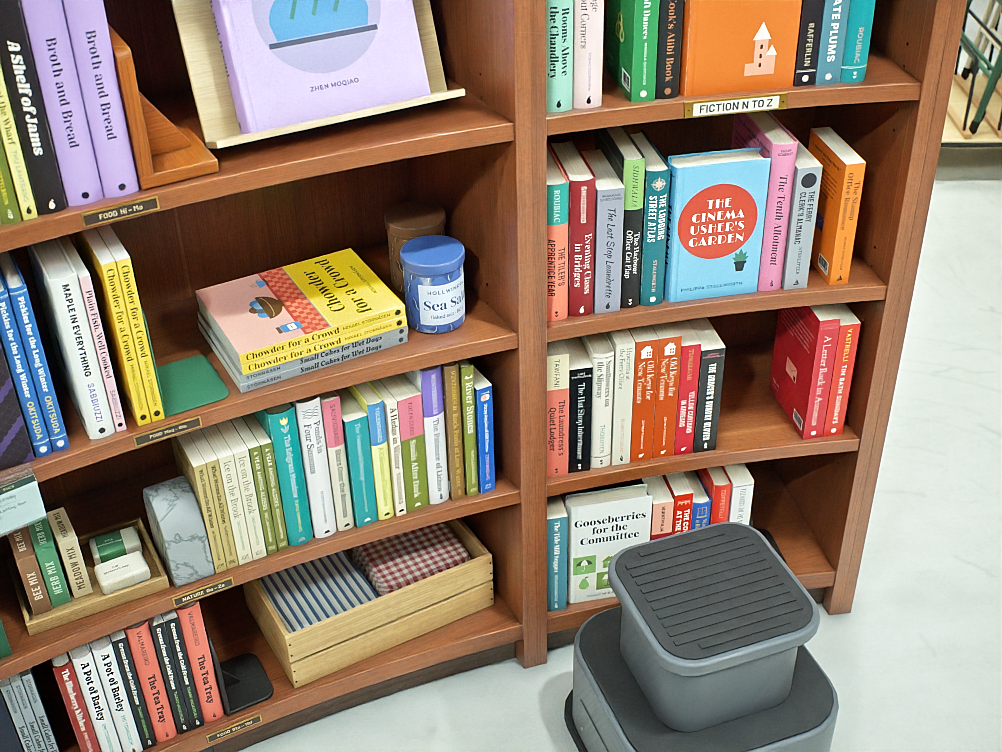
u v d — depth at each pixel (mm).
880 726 2047
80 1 1316
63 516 1739
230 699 1981
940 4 1617
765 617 1749
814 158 1776
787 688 1829
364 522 1882
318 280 1791
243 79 1508
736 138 1864
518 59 1544
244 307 1734
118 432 1606
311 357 1698
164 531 1729
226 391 1672
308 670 2001
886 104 1791
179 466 1811
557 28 1558
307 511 1832
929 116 1708
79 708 1794
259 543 1816
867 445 2036
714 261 1814
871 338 1942
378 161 1558
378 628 2038
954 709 2071
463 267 1881
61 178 1418
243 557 1815
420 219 1826
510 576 2094
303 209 1903
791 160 1744
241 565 1818
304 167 1522
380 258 1966
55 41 1326
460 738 2048
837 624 2238
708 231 1783
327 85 1551
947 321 3059
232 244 1873
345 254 1852
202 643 1863
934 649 2183
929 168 1754
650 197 1732
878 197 1855
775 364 2113
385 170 1940
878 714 2068
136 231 1786
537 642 2142
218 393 1668
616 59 1686
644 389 1919
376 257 1969
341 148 1543
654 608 1769
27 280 1741
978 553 2380
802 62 1660
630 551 1870
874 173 1858
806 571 2203
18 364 1488
